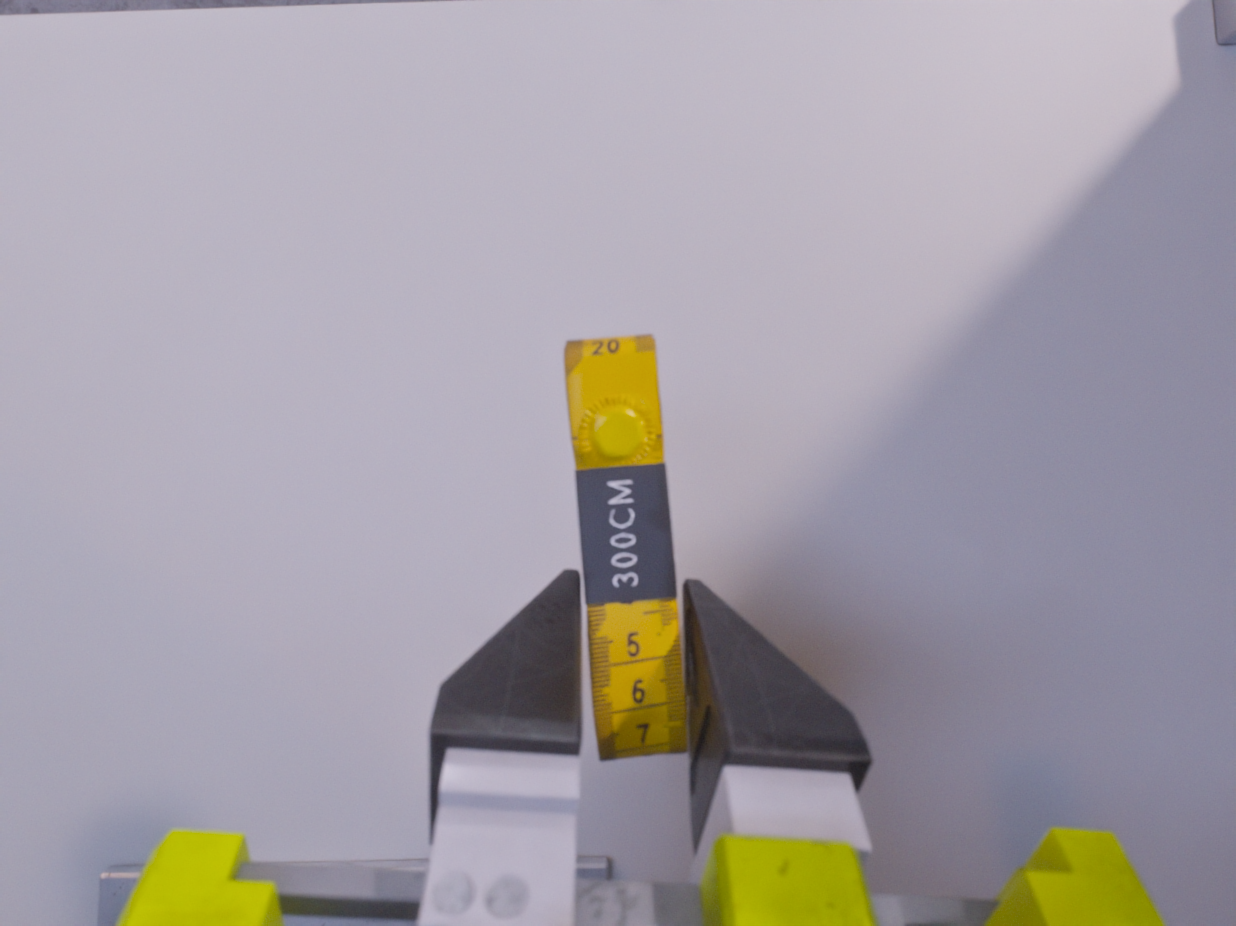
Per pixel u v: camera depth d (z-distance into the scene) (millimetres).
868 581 397
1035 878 131
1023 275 409
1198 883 406
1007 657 402
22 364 366
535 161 390
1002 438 405
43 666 363
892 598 398
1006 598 403
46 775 361
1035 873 131
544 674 153
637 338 187
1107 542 408
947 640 399
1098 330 412
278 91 380
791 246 399
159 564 369
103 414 369
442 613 379
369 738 374
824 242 401
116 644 366
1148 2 420
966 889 396
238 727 369
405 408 380
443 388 382
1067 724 403
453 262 385
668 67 397
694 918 127
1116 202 415
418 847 374
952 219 407
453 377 383
